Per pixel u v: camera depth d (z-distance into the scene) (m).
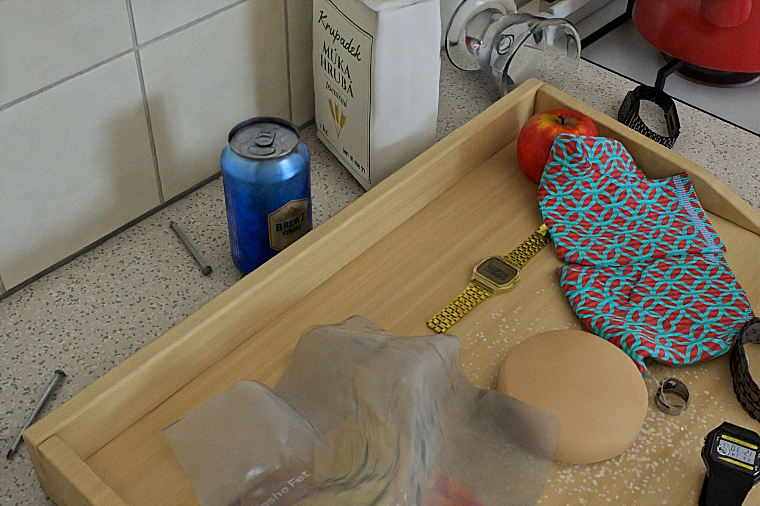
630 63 1.096
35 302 0.739
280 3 0.819
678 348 0.664
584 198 0.785
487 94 0.967
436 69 0.787
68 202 0.749
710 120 0.938
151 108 0.766
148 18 0.721
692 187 0.797
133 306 0.737
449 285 0.734
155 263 0.774
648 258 0.750
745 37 0.977
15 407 0.663
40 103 0.686
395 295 0.725
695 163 0.803
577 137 0.777
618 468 0.612
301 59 0.873
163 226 0.808
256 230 0.715
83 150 0.735
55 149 0.715
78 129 0.722
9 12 0.634
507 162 0.852
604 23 1.165
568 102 0.849
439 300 0.722
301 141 0.705
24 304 0.737
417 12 0.745
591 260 0.744
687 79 1.071
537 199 0.814
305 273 0.707
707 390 0.661
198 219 0.815
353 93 0.790
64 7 0.663
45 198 0.730
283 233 0.720
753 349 0.690
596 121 0.836
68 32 0.675
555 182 0.776
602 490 0.599
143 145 0.779
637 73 1.080
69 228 0.762
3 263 0.730
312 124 0.923
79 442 0.595
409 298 0.723
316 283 0.725
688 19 0.992
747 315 0.708
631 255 0.750
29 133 0.691
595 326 0.679
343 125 0.830
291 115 0.902
